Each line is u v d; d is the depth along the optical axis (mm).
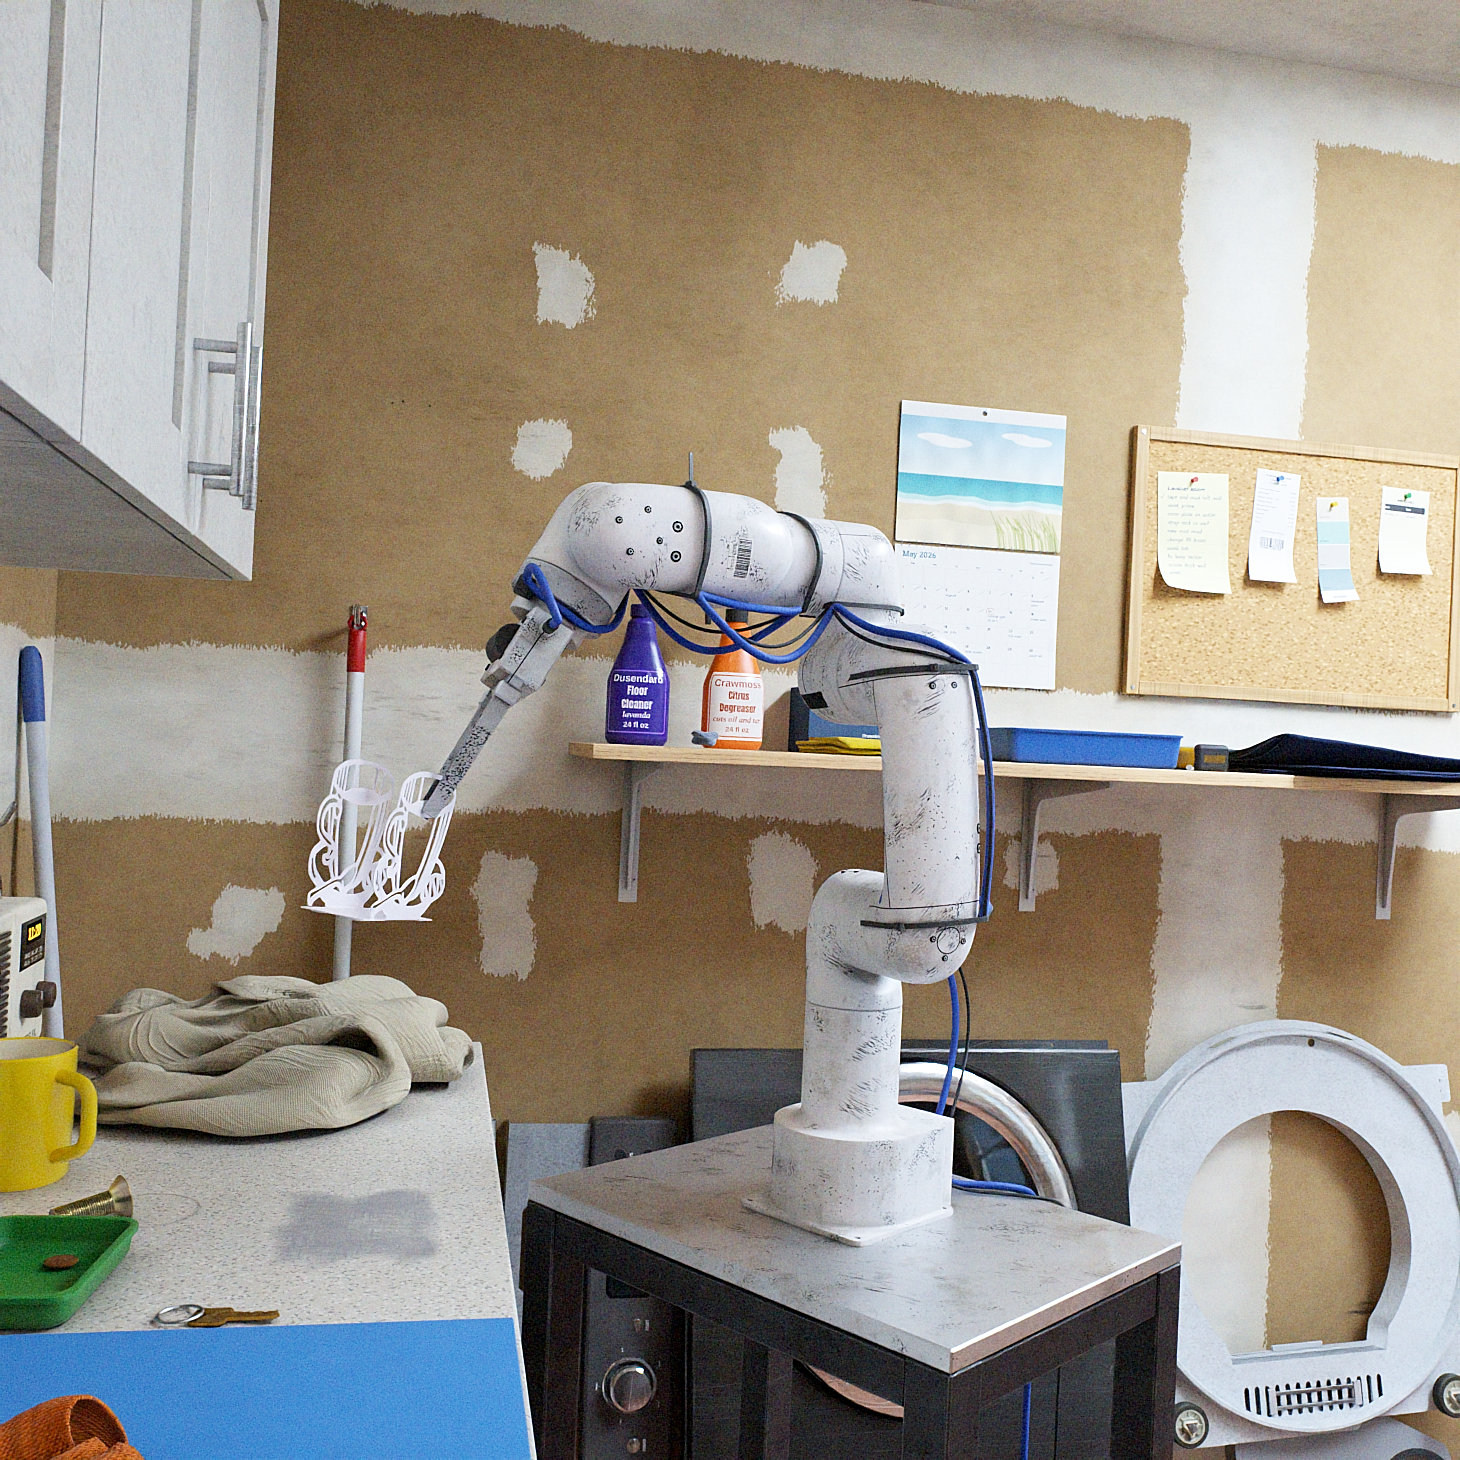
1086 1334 1036
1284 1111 2385
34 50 714
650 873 2168
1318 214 2393
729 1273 1047
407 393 2094
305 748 2066
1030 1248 1106
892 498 2244
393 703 2091
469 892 2114
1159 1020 2339
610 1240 1143
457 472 2108
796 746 2153
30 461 865
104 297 845
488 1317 842
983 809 2276
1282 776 2000
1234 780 1985
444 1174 1110
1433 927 2441
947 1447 910
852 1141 1116
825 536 1121
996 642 2276
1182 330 2343
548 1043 2138
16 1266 881
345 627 2077
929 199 2255
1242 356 2365
